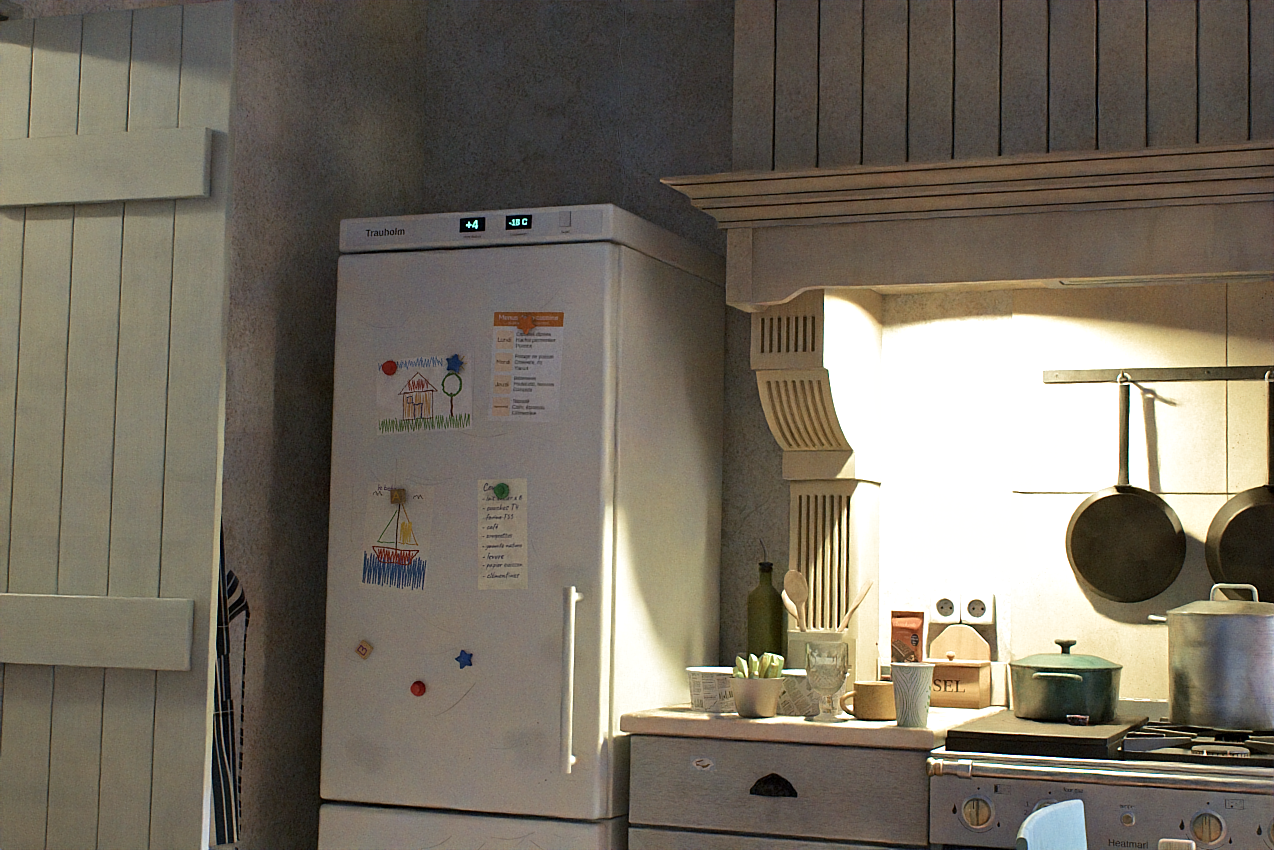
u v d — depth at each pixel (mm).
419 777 3593
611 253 3537
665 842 3451
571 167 4353
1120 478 3763
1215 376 3747
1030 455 3879
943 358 3985
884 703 3433
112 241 2993
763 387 3728
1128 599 3769
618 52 4330
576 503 3514
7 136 3076
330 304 4101
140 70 3001
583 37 4368
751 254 3522
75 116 3035
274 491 3892
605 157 4322
